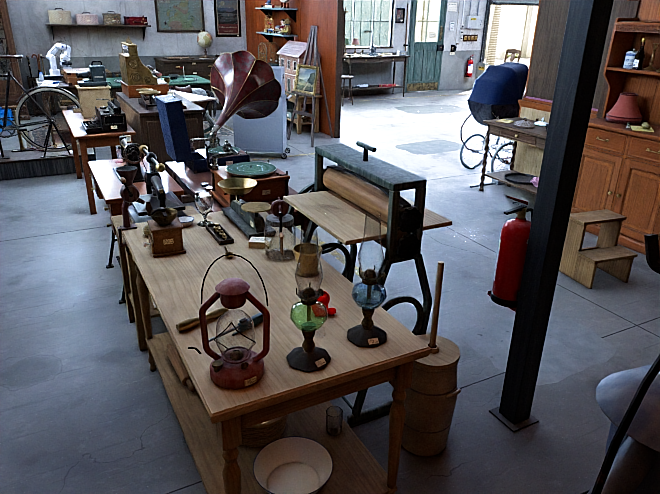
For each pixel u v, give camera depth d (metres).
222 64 3.495
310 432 2.217
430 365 2.185
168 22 9.936
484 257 4.320
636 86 4.722
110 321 3.339
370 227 2.343
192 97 6.659
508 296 2.446
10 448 2.379
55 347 3.077
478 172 6.599
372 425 2.551
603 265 4.130
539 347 2.436
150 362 2.860
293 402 1.601
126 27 9.657
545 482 2.265
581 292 3.812
